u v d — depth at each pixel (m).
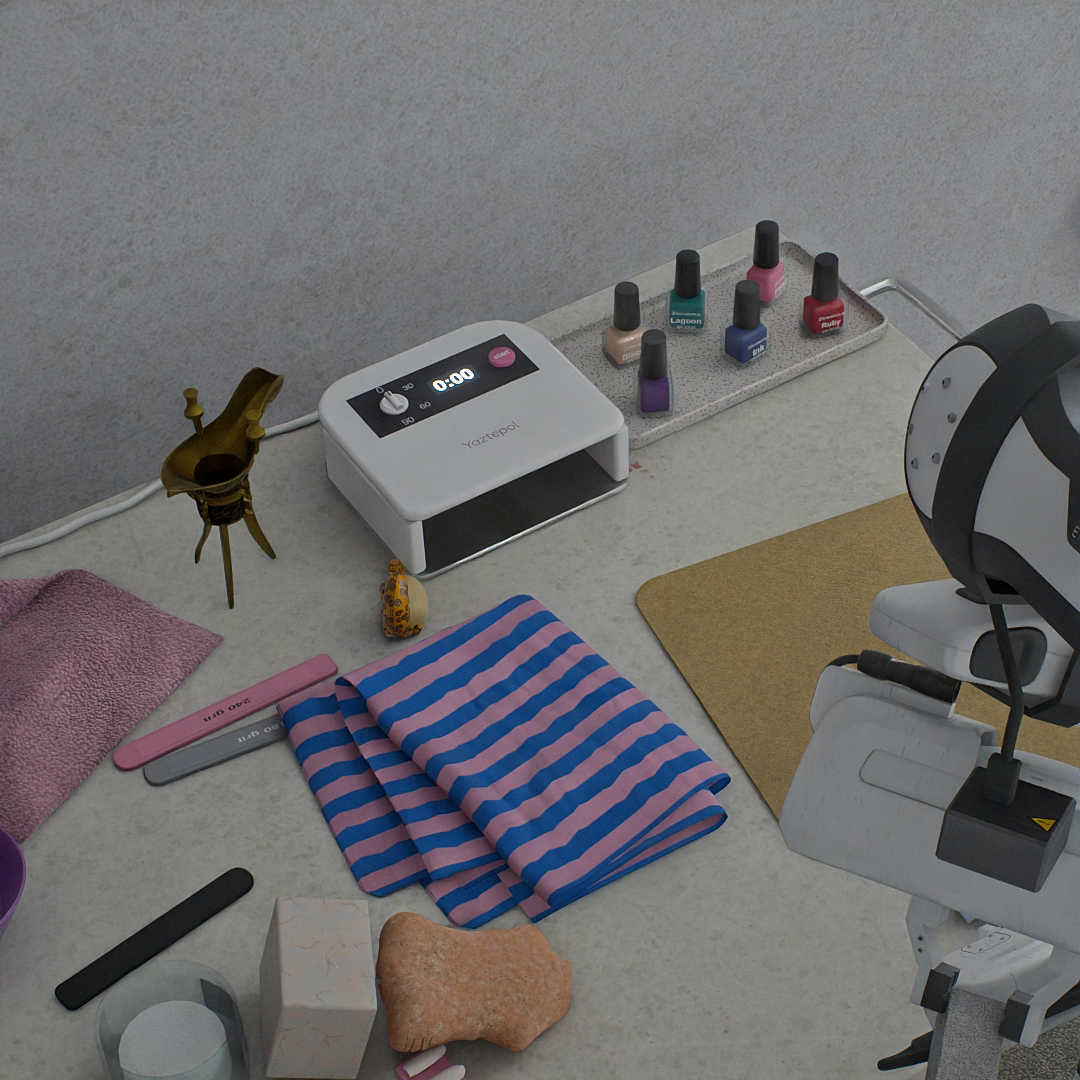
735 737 1.460
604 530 1.597
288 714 1.467
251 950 1.359
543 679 1.478
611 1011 1.323
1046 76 2.124
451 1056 1.305
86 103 1.587
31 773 1.451
